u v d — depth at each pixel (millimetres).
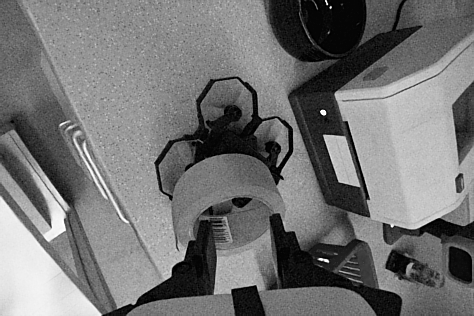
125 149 306
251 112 385
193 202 269
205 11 334
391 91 298
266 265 432
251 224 340
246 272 413
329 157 409
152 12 303
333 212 499
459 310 822
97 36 279
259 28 375
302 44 341
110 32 284
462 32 339
